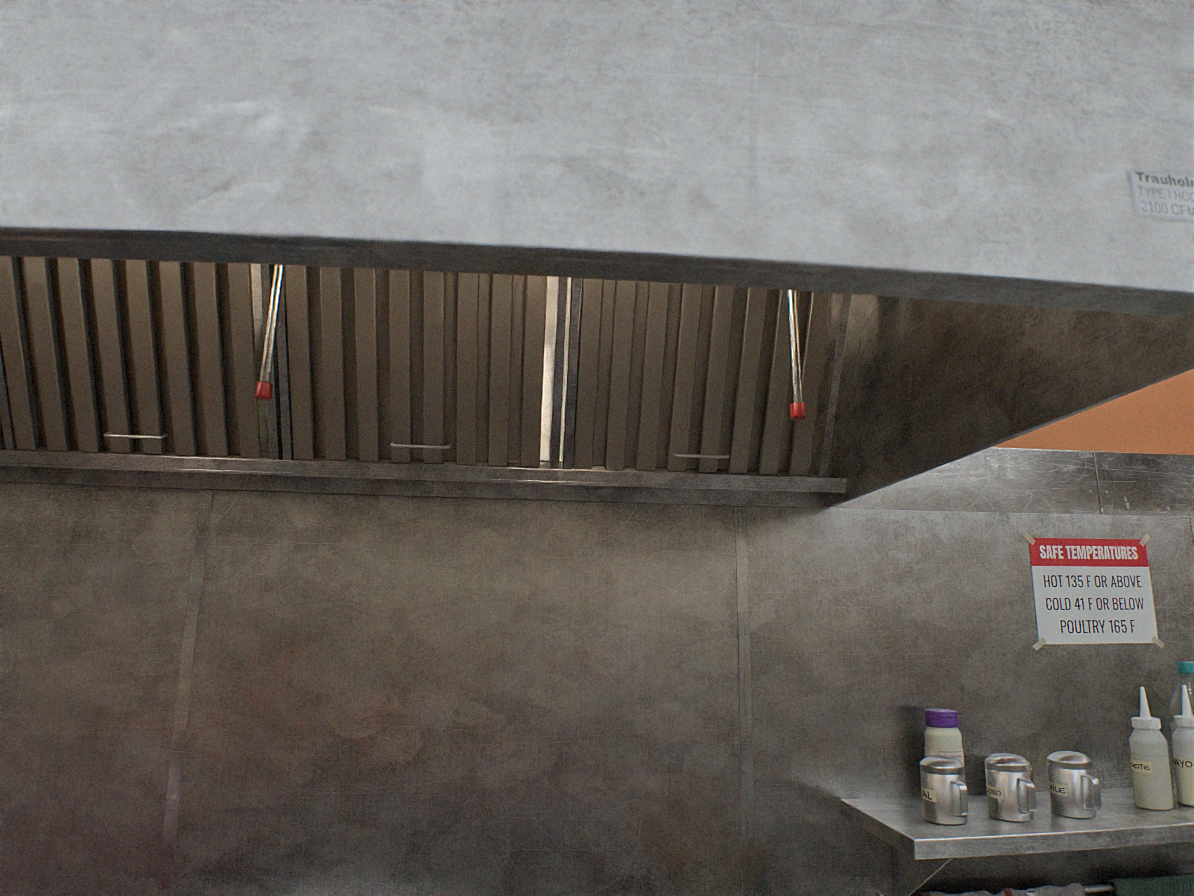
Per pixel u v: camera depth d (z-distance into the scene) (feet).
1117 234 1.670
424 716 4.367
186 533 4.490
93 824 4.073
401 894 4.134
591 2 1.691
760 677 4.580
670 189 1.593
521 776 4.336
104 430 4.272
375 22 1.631
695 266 1.602
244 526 4.529
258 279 4.864
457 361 4.225
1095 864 4.476
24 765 4.109
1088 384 2.534
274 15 1.615
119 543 4.441
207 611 4.397
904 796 4.484
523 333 4.286
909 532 4.873
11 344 4.026
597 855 4.269
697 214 1.584
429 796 4.268
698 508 4.792
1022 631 4.783
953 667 4.692
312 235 1.502
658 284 4.180
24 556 4.373
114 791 4.124
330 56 1.602
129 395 4.229
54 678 4.232
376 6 1.641
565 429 4.366
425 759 4.313
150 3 1.599
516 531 4.662
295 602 4.453
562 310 4.178
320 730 4.300
